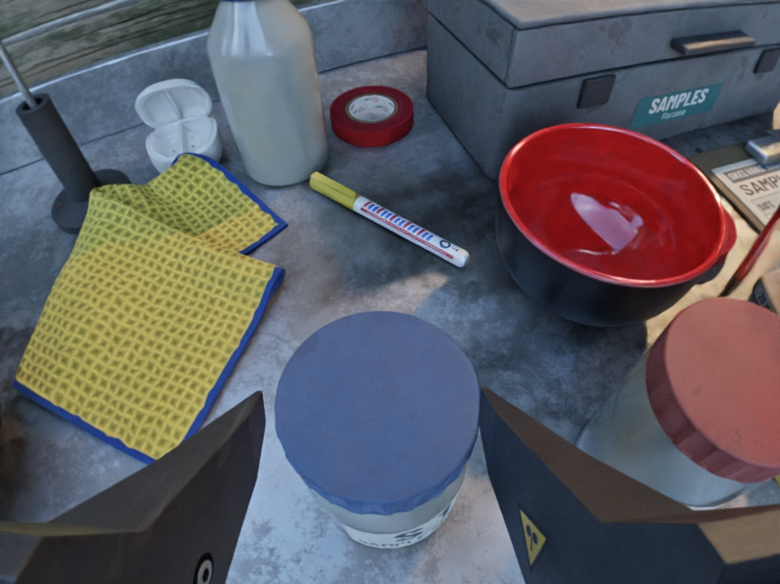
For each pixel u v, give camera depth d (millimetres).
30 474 246
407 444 143
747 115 426
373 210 346
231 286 310
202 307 305
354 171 388
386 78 473
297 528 232
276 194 375
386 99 426
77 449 255
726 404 146
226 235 346
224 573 92
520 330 298
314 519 235
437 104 423
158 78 417
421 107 441
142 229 327
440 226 350
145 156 412
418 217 356
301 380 156
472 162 392
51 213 362
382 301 313
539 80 307
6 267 339
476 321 302
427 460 140
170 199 362
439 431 145
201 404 267
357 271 328
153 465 83
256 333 300
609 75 322
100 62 386
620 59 316
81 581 51
